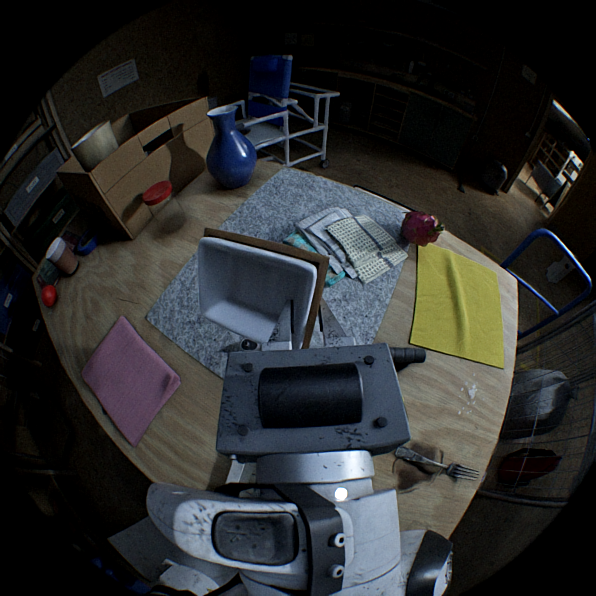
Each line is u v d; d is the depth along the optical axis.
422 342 0.381
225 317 0.225
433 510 0.245
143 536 0.246
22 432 0.609
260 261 0.207
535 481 0.708
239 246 0.179
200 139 0.509
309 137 2.329
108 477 0.833
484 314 0.405
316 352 0.144
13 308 0.713
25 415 0.718
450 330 0.390
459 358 0.367
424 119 1.746
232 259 0.219
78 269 0.453
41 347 1.165
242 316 0.226
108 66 0.566
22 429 0.635
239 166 0.470
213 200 0.534
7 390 0.539
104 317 0.394
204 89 1.762
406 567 0.058
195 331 0.386
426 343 0.380
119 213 0.406
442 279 0.439
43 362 1.108
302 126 2.499
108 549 0.344
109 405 0.310
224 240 0.189
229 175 0.483
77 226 0.539
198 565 0.232
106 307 0.404
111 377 0.336
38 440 0.714
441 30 0.717
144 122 0.545
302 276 0.192
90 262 0.461
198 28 0.895
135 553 0.203
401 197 1.850
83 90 0.558
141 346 0.364
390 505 0.073
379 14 0.886
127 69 0.780
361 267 0.432
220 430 0.110
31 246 0.930
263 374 0.119
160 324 0.390
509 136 1.486
